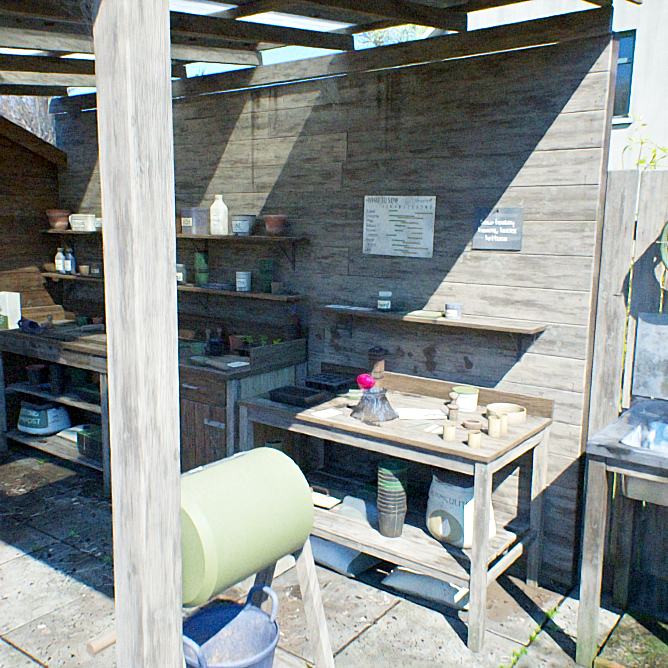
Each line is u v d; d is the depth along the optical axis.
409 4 2.758
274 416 3.236
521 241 3.124
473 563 2.682
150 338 1.112
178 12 2.633
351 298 3.729
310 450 4.032
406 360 3.567
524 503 3.270
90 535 3.678
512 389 3.238
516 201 3.122
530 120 3.042
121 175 1.068
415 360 3.534
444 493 2.950
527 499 3.259
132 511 1.153
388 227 3.530
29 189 5.064
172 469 1.180
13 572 3.288
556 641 2.805
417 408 3.252
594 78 2.867
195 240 4.404
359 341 3.731
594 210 2.926
